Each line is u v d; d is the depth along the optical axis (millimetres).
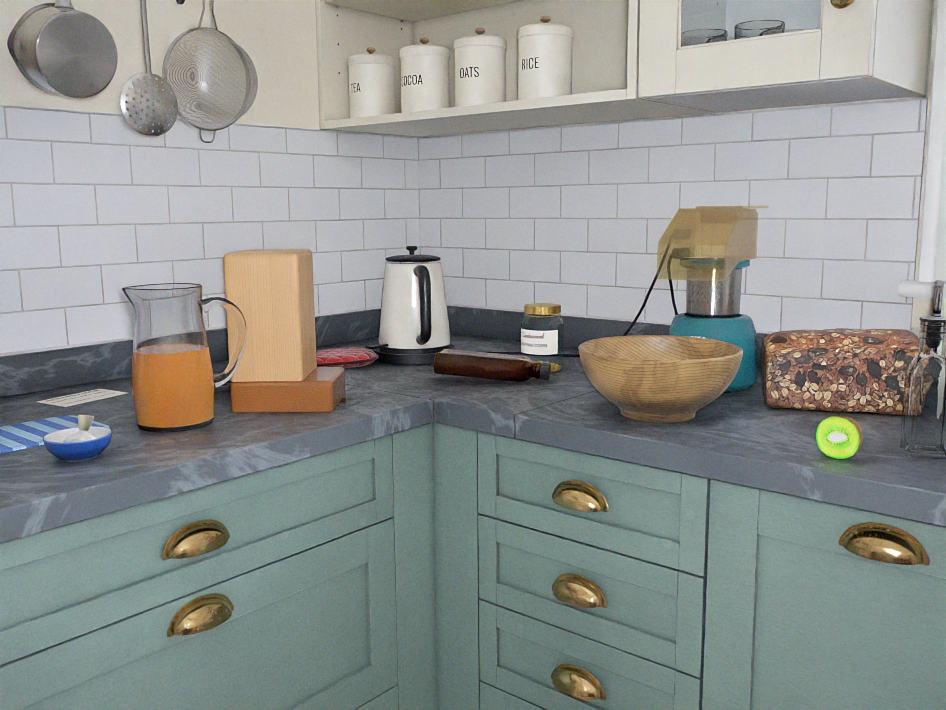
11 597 1018
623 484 1309
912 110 1516
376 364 1826
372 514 1448
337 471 1389
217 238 1847
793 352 1366
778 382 1379
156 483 1099
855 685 1121
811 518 1122
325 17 1992
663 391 1255
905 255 1554
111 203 1663
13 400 1508
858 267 1608
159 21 1710
